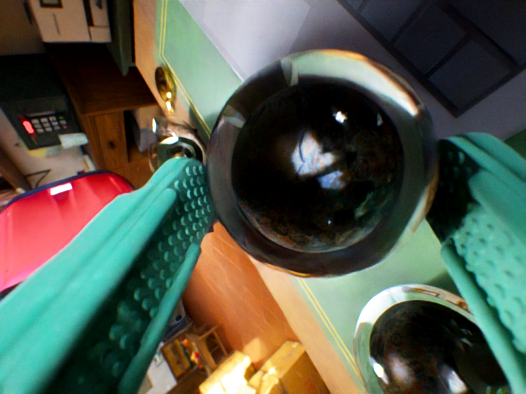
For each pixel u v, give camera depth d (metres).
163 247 0.063
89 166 1.583
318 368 0.314
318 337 0.285
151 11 0.298
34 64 1.104
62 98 1.110
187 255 0.074
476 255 0.053
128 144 1.692
